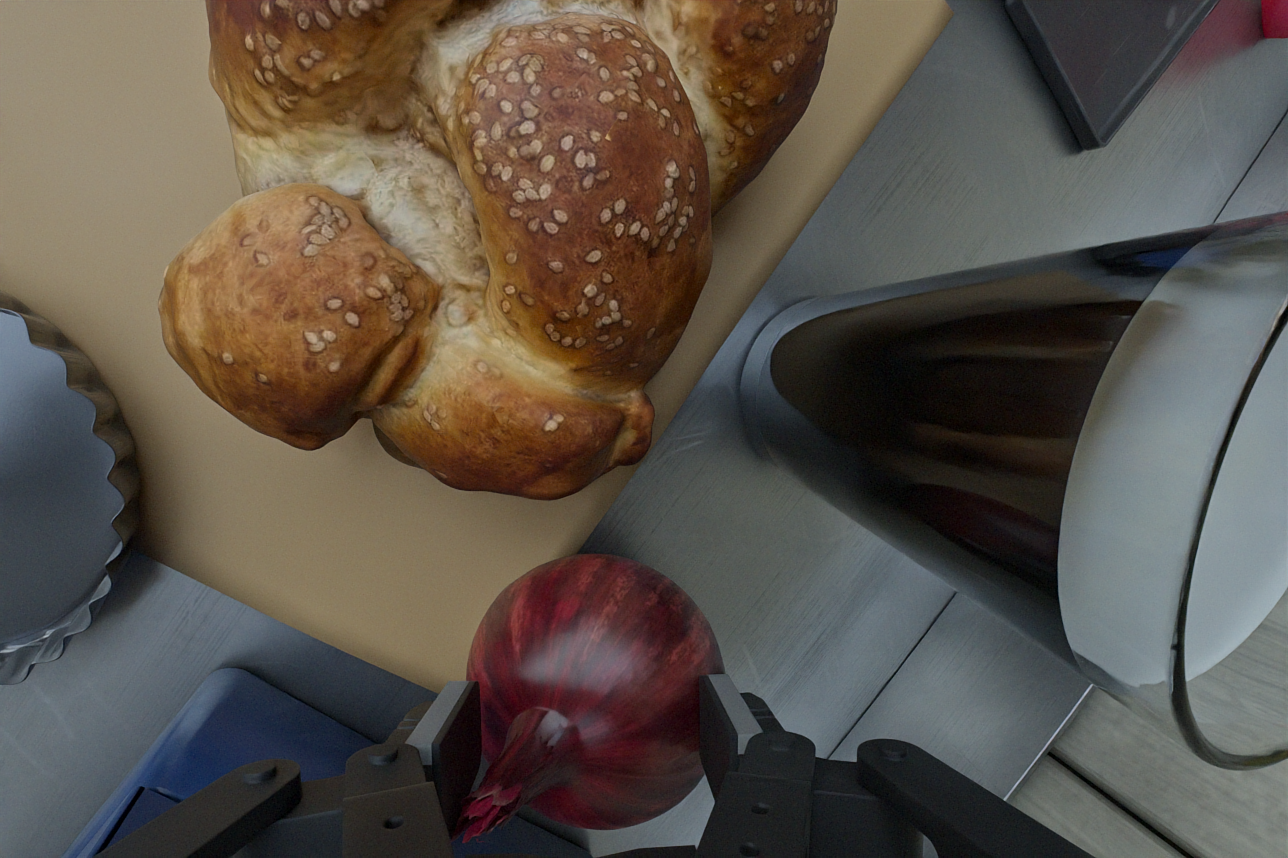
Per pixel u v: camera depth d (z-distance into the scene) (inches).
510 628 5.97
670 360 7.67
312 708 7.25
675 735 5.56
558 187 4.22
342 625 7.20
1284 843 5.57
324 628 7.14
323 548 6.94
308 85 4.03
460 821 4.62
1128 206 9.53
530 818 8.68
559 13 4.34
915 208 8.30
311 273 4.20
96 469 5.95
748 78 5.11
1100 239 9.49
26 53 5.05
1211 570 4.02
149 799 4.73
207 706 6.05
